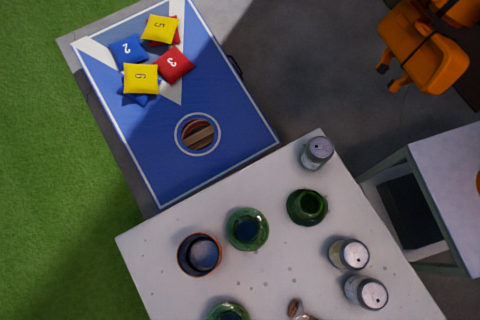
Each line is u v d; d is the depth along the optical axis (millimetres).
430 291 1553
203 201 906
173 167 1533
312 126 1736
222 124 1579
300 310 843
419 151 984
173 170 1529
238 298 850
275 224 891
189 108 1598
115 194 1732
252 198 907
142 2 1905
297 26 1867
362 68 1808
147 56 1646
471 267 912
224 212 899
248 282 858
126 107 1600
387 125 1735
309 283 858
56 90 1864
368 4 1895
